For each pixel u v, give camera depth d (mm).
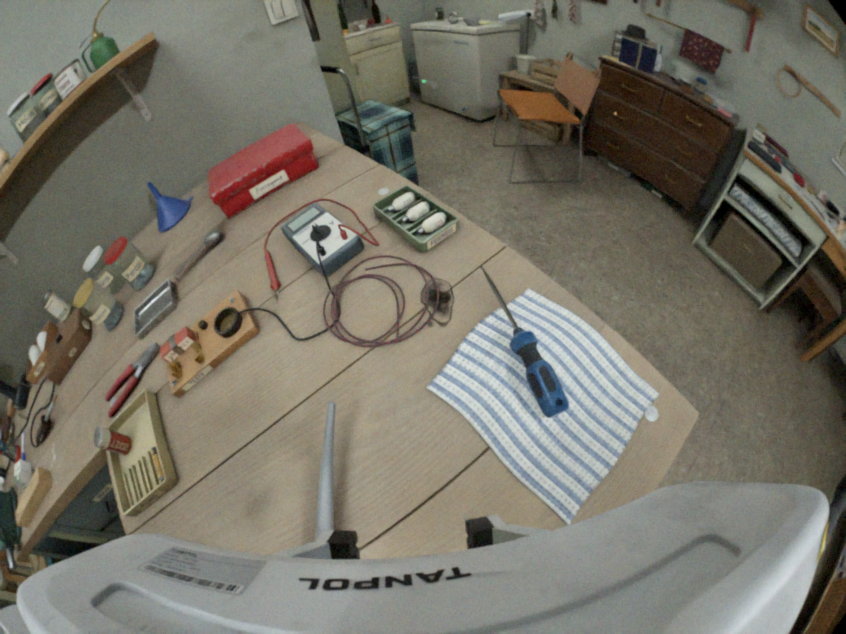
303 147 551
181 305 467
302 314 414
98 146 433
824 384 724
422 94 2556
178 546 62
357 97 1257
